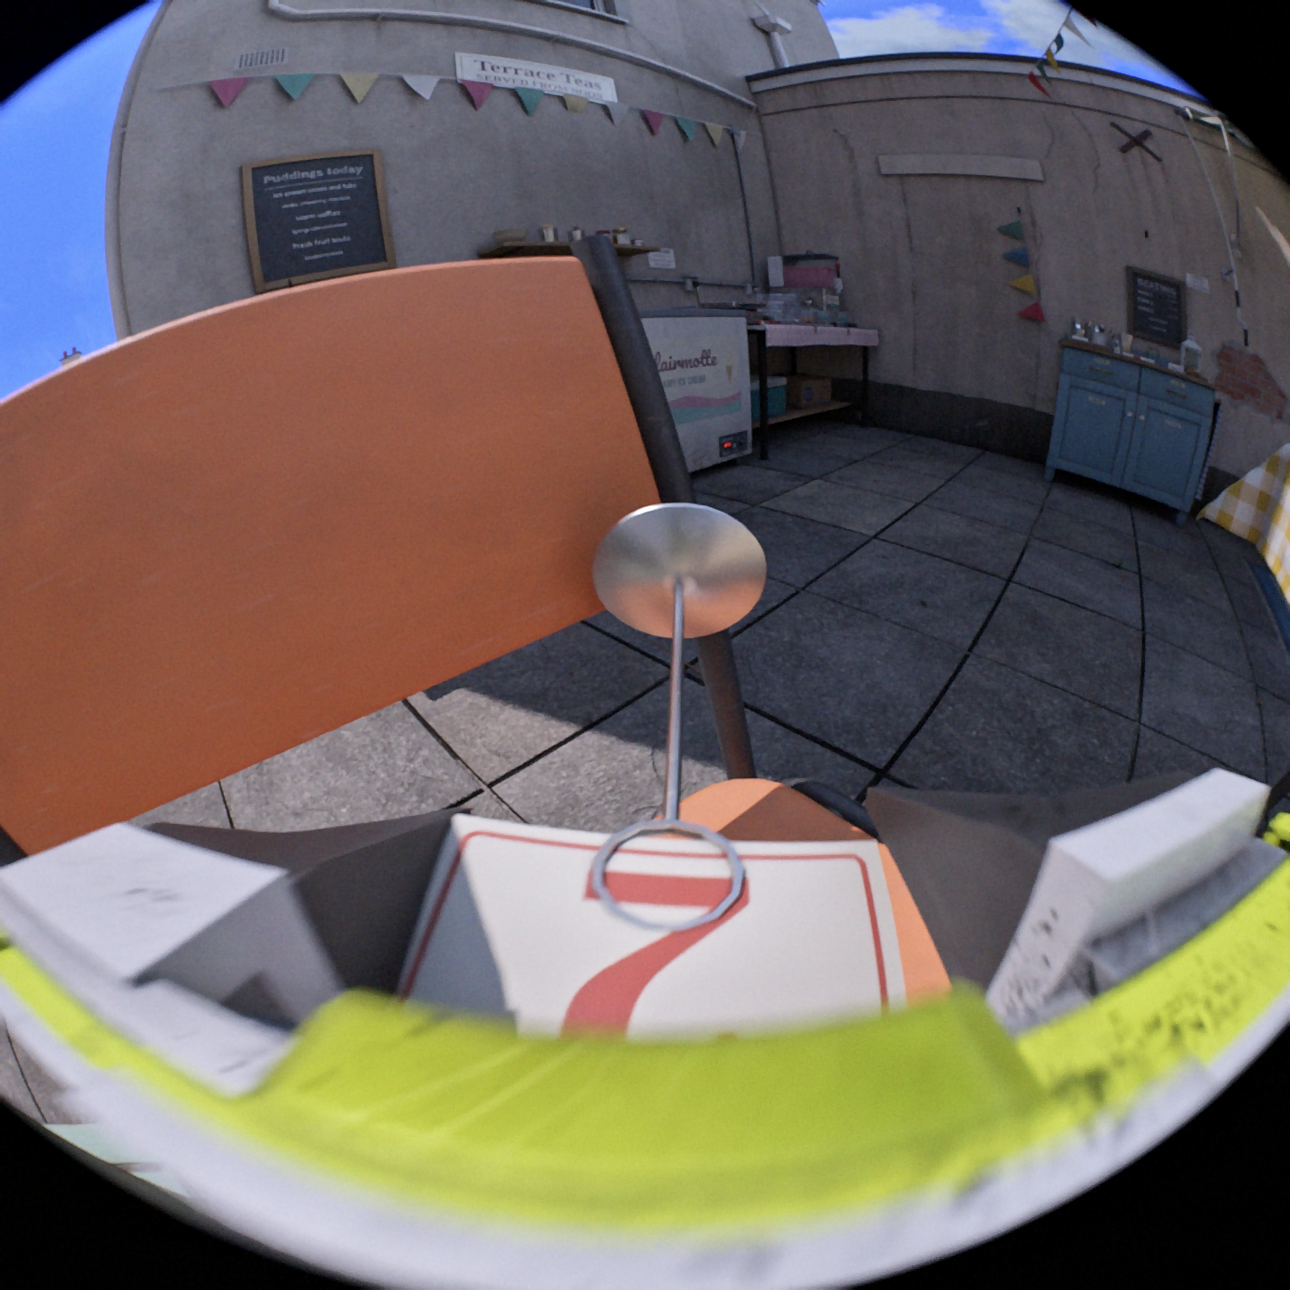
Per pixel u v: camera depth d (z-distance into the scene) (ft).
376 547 0.578
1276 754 1.376
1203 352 3.482
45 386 0.295
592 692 3.418
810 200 7.386
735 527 0.620
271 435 0.480
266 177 3.072
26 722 0.340
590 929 0.240
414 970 0.204
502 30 2.838
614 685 3.461
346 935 0.171
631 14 3.271
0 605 0.312
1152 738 2.108
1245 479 0.782
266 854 0.176
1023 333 6.255
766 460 7.815
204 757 0.490
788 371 10.646
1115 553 4.281
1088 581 3.859
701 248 7.496
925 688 3.036
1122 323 4.560
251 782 2.796
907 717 2.841
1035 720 2.572
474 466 0.624
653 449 0.774
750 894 0.260
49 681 0.362
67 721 0.378
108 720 0.413
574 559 0.730
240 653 0.506
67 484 0.348
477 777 2.842
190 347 0.395
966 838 0.180
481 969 0.210
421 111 3.508
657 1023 0.182
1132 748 2.125
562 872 0.277
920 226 6.264
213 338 0.407
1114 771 2.026
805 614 3.961
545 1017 0.185
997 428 7.779
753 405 7.918
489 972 0.209
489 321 0.585
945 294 6.927
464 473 0.619
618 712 3.224
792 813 0.931
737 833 0.909
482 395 0.607
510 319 0.600
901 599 3.994
